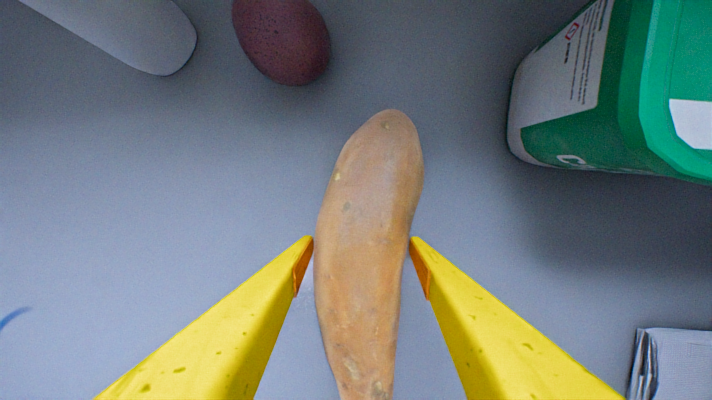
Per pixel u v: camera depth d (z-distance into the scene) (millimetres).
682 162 100
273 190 223
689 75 98
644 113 99
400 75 214
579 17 142
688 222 223
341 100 216
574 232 224
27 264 231
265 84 215
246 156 221
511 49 211
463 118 216
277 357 237
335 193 137
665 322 231
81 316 235
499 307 77
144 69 195
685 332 219
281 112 217
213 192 224
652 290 229
